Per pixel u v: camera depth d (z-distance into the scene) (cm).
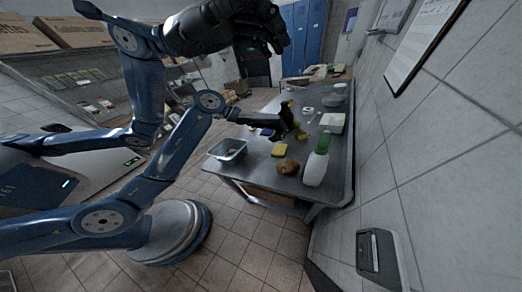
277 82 429.7
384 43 55.4
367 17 114.5
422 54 23.6
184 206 113.0
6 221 28.5
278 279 87.8
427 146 17.7
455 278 10.9
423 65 23.9
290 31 282.3
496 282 8.8
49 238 27.1
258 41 29.5
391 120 29.6
